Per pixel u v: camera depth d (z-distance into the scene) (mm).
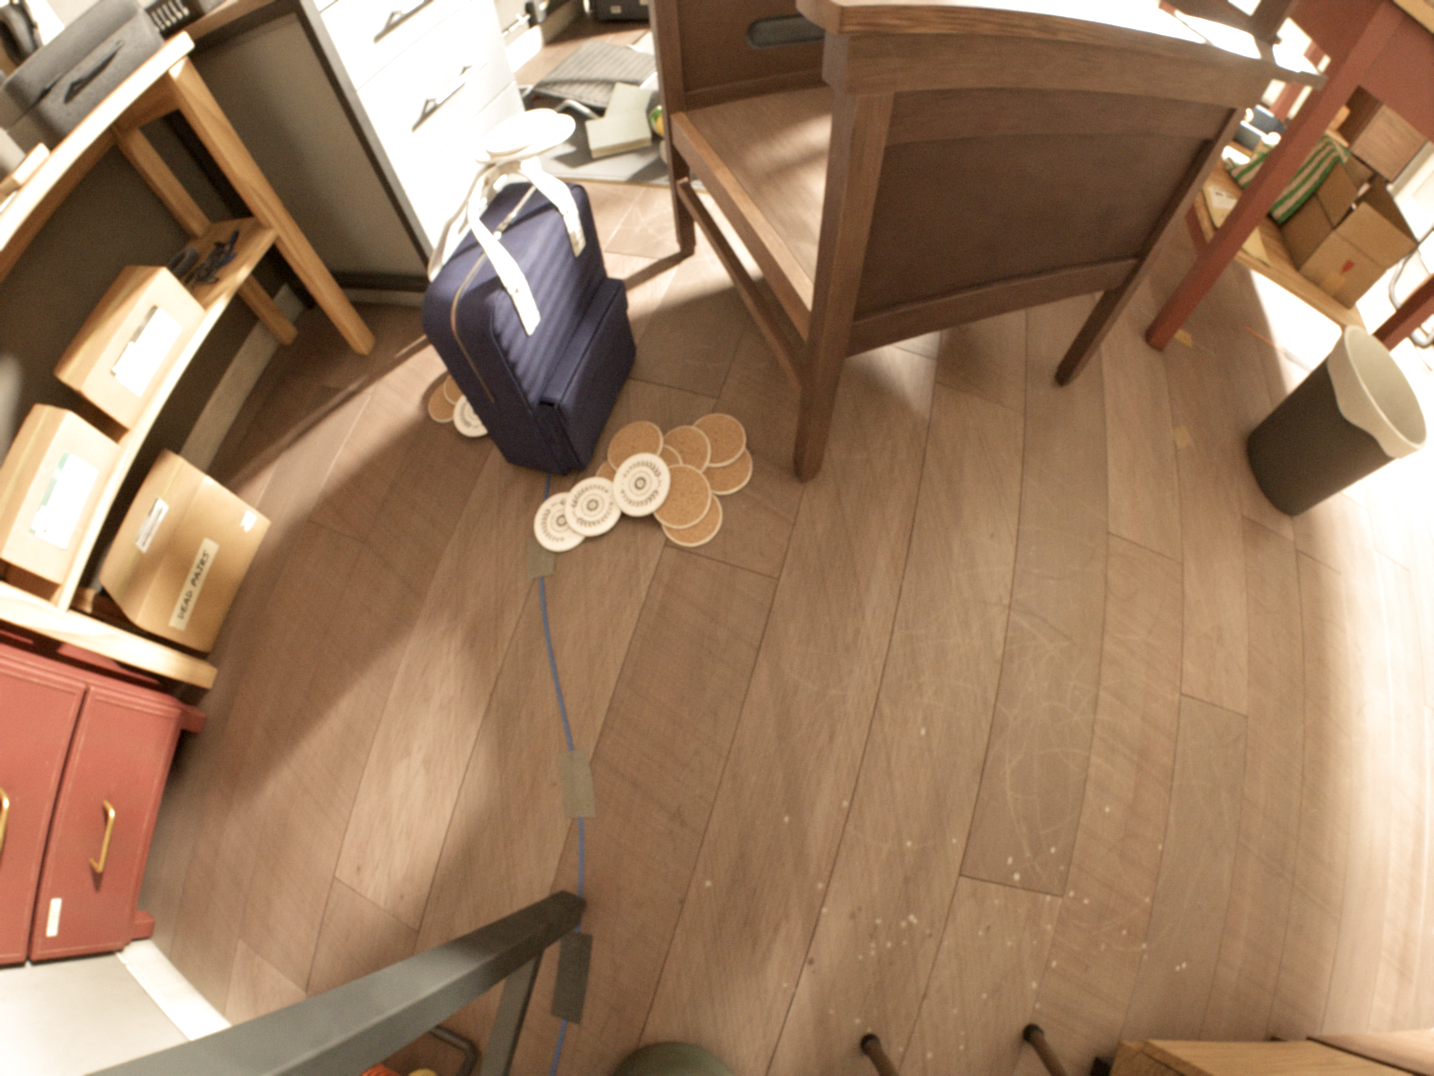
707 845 759
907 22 274
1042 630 837
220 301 670
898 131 388
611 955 711
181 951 676
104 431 602
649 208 1173
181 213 696
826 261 520
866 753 792
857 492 920
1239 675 791
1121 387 988
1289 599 830
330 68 523
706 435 943
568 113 1368
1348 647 788
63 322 563
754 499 920
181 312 614
